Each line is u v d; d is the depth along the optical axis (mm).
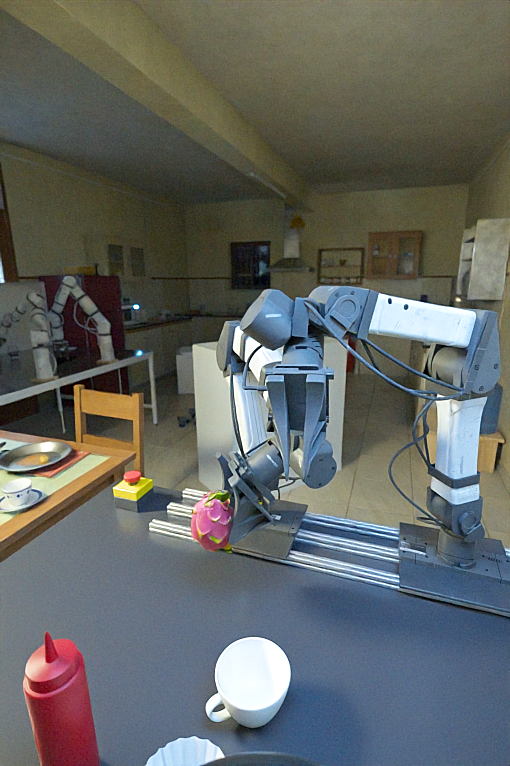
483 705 511
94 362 3301
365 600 680
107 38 1742
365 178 5219
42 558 787
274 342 512
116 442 1902
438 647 592
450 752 460
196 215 6940
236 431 732
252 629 625
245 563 771
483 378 590
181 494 1021
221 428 2478
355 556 789
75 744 394
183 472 3018
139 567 761
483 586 675
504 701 515
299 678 547
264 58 2377
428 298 6033
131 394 5096
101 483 1519
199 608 665
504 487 2774
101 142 3806
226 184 5510
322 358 522
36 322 2710
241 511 614
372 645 596
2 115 3168
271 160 3975
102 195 5048
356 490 2748
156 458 3258
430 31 2123
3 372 2955
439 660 572
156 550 809
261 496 664
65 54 2321
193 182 5387
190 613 656
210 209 6830
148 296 6148
